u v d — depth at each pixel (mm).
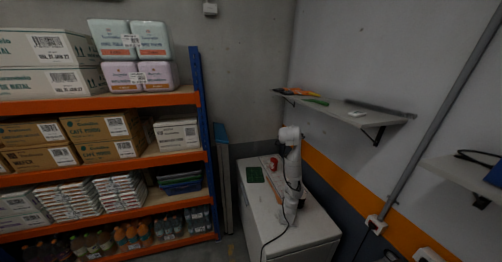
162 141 1164
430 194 617
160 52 970
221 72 1446
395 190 716
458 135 531
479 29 470
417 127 635
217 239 1694
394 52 686
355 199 961
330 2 994
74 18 1077
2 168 961
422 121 618
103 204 1222
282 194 1276
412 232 689
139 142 1160
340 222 1102
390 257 775
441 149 575
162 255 1593
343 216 1069
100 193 1181
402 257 738
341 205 1077
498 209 469
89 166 1047
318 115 1214
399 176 716
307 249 965
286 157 836
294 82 1502
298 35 1362
